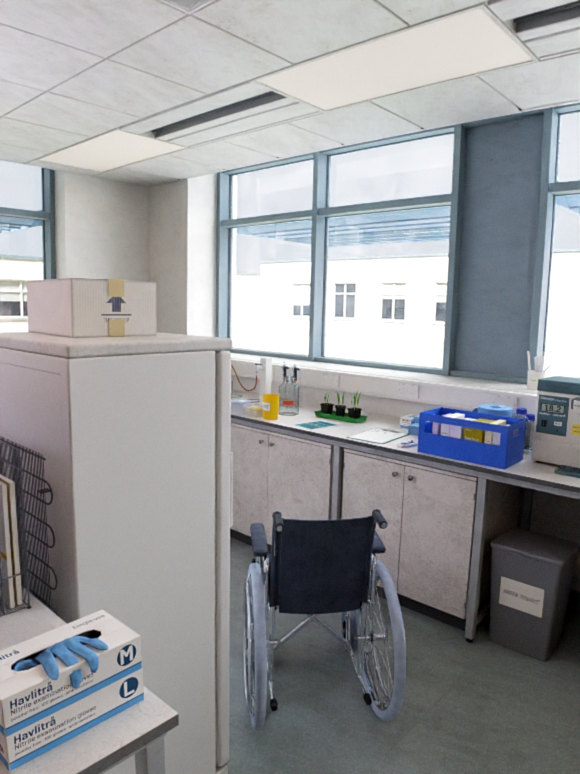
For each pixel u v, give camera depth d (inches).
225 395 64.87
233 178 205.19
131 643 38.19
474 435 105.08
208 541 65.40
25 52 94.86
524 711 88.48
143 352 56.11
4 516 49.09
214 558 66.47
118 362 54.15
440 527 110.90
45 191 191.88
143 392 56.64
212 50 94.52
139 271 211.41
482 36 86.48
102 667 36.59
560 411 101.25
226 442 65.79
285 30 86.91
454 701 91.03
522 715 87.56
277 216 186.99
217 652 68.95
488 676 97.55
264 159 167.48
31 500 58.68
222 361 63.97
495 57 93.76
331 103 119.31
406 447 115.50
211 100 118.74
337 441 125.15
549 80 101.88
